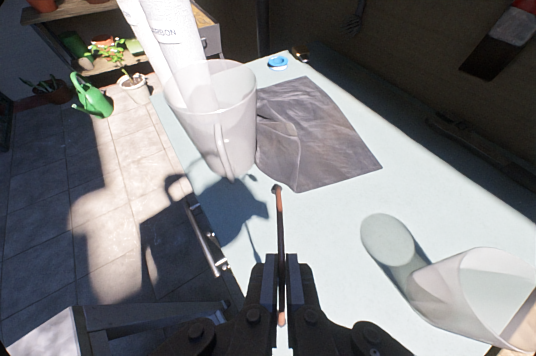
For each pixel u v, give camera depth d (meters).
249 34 0.948
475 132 0.392
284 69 0.508
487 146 0.347
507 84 0.330
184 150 0.364
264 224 0.287
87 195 1.214
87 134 1.500
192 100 0.349
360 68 0.511
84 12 1.375
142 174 1.295
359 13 0.460
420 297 0.236
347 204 0.303
